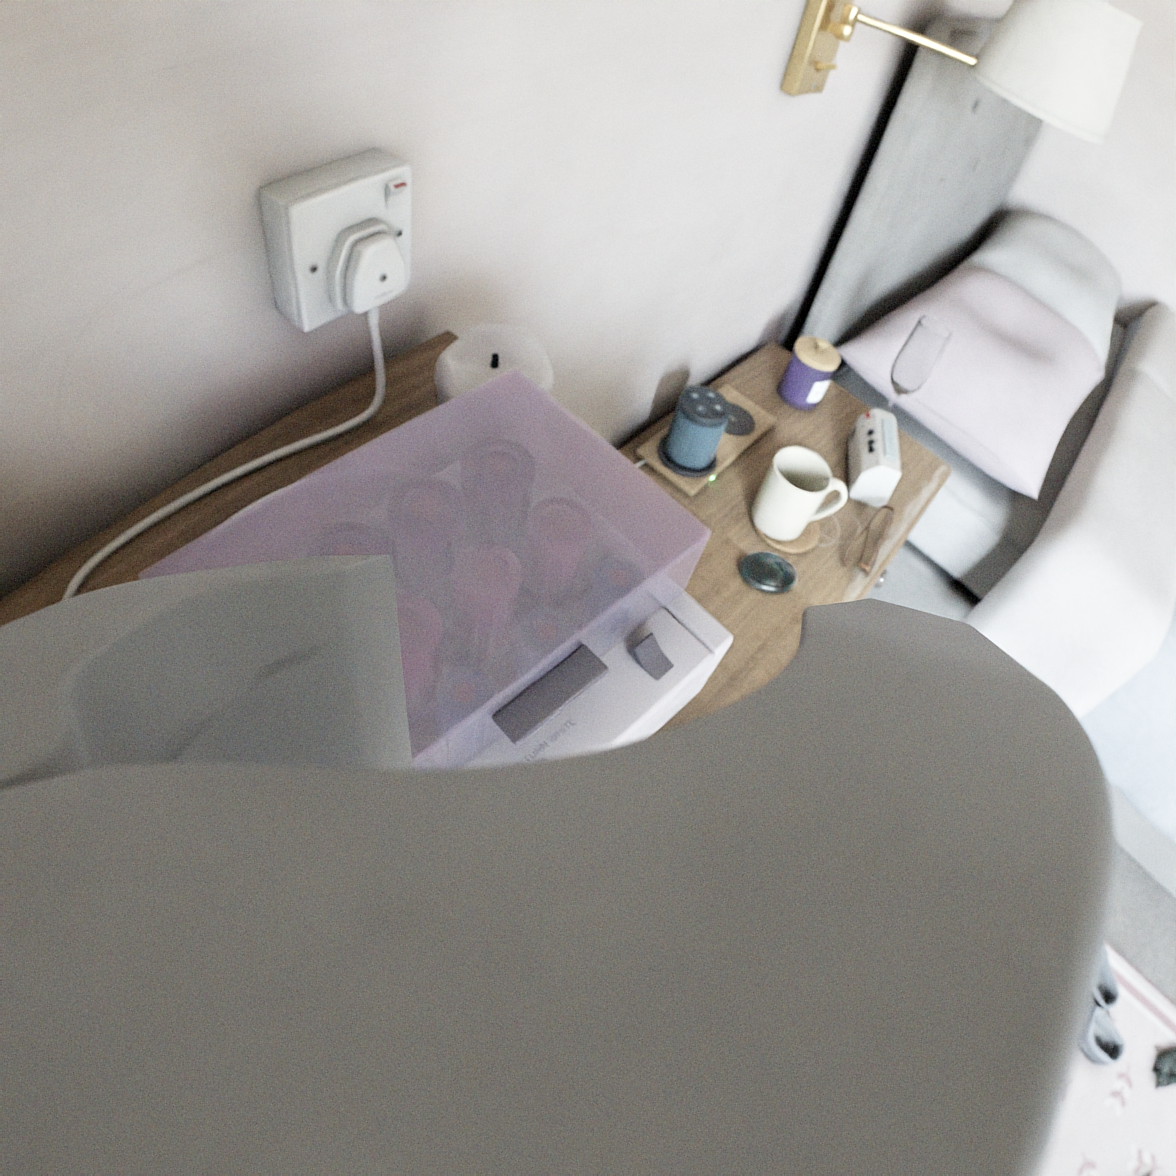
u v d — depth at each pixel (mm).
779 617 433
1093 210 1694
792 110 736
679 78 555
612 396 894
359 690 96
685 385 1061
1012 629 1062
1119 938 1240
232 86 298
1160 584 934
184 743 65
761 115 696
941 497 1202
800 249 1053
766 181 812
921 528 1266
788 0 576
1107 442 1138
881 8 710
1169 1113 1020
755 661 413
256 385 453
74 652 51
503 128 459
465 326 585
